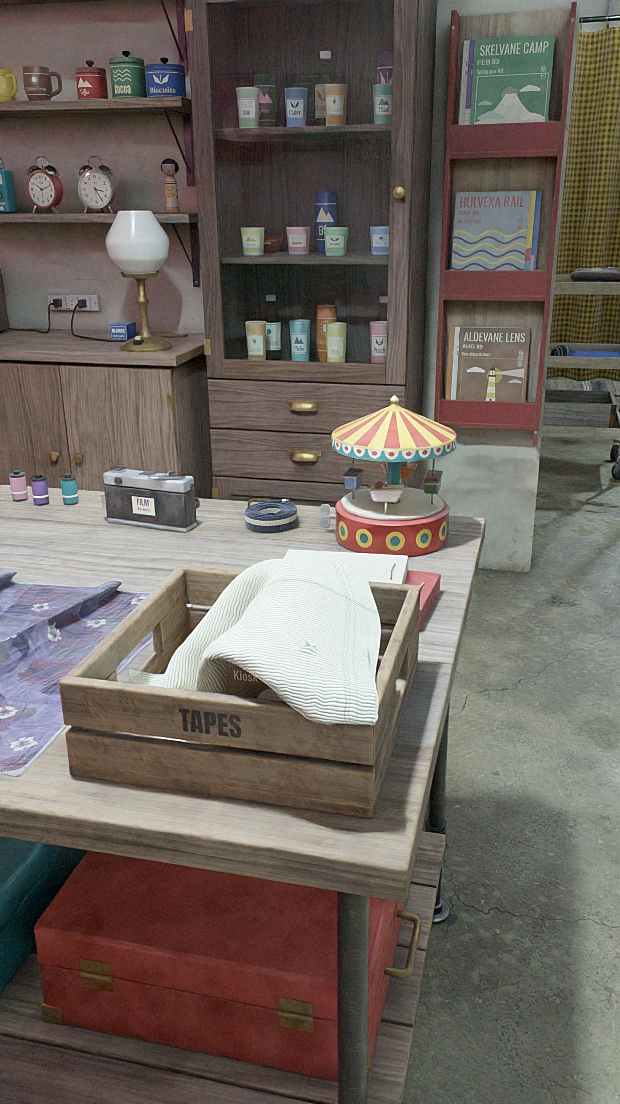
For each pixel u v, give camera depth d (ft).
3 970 3.986
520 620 8.877
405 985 4.005
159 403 8.750
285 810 2.373
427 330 9.349
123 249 8.356
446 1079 4.299
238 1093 3.542
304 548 4.150
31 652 3.137
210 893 3.840
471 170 8.699
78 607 3.421
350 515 4.071
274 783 2.371
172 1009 3.645
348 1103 2.660
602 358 12.590
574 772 6.536
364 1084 2.653
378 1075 3.606
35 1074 3.634
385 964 3.820
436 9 8.290
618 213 16.804
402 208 7.872
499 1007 4.668
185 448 9.100
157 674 2.927
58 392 8.968
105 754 2.473
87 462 9.171
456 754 6.754
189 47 7.830
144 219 8.377
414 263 8.269
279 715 2.291
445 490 9.913
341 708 2.223
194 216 8.872
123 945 3.592
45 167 9.137
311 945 3.570
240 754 2.374
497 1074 4.322
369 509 4.095
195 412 9.288
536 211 8.649
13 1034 3.810
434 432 3.955
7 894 3.961
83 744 2.479
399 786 2.465
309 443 8.840
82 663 2.514
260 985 3.483
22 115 9.282
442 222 8.641
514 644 8.403
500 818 6.060
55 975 3.738
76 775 2.525
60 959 3.698
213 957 3.521
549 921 5.208
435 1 8.192
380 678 2.417
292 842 2.256
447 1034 4.522
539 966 4.910
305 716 2.236
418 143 7.920
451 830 5.949
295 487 9.042
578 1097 4.216
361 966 2.482
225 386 8.839
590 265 16.892
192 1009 3.617
